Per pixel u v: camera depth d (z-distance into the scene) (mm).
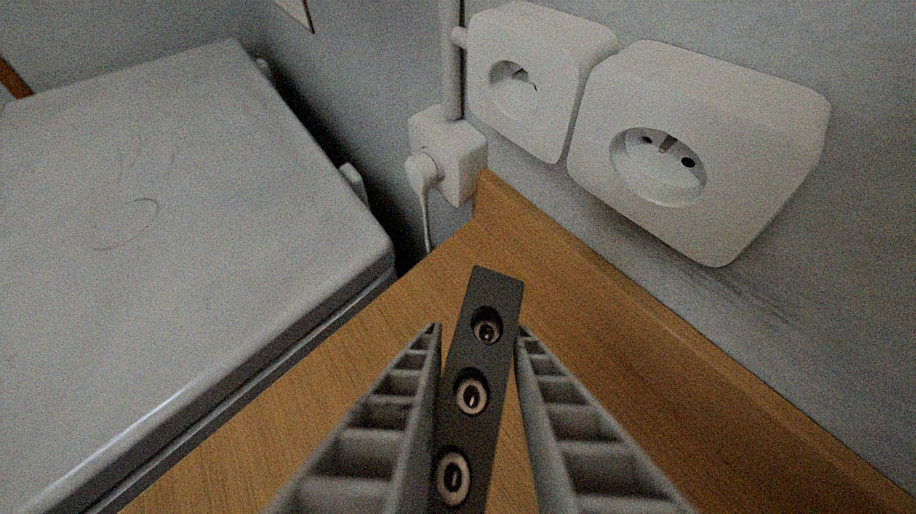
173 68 829
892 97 117
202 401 325
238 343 344
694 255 156
